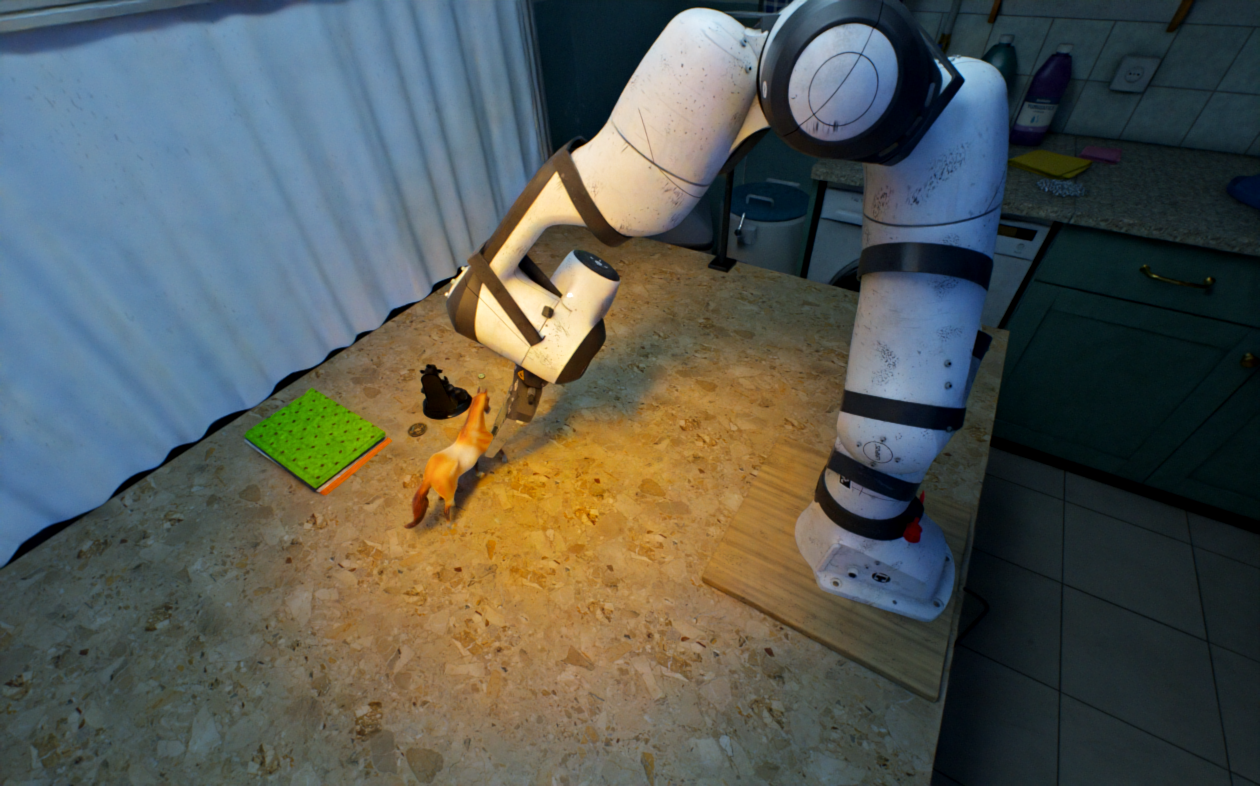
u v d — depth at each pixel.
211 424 1.128
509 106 1.413
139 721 0.679
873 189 0.457
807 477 0.903
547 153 1.547
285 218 1.032
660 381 1.117
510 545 0.846
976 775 1.226
